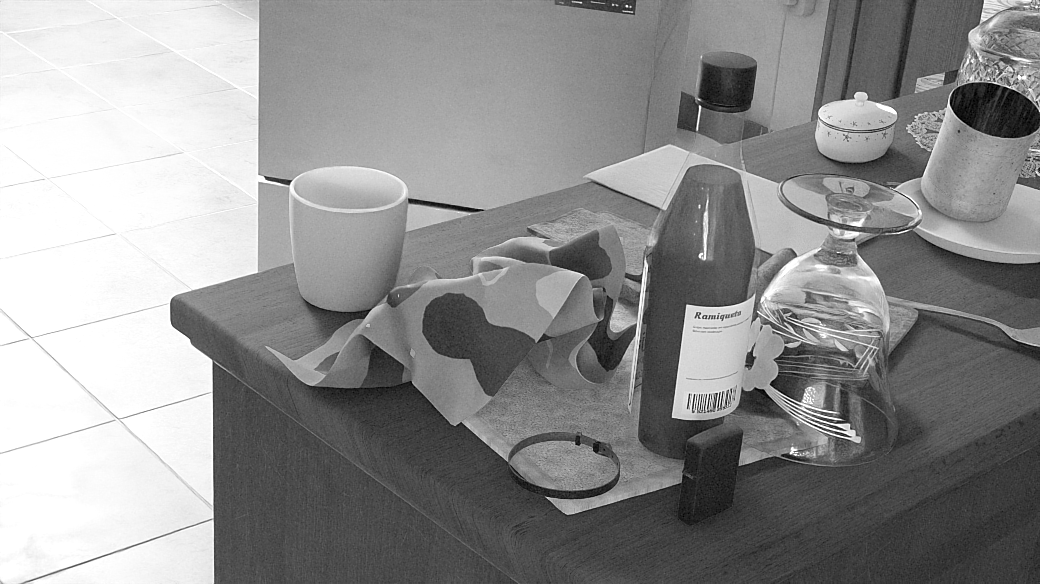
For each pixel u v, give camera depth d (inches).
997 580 47.79
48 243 128.30
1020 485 46.88
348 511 44.00
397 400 42.60
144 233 131.29
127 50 172.28
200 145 149.42
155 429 104.54
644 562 36.85
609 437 41.37
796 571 39.40
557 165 97.39
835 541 39.48
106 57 169.74
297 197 45.73
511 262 44.49
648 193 56.56
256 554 48.51
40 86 160.41
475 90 96.56
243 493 48.21
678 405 39.25
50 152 145.23
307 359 44.09
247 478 47.80
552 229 52.16
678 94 115.58
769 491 39.93
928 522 43.81
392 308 42.15
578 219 52.86
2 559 91.01
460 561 40.57
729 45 157.27
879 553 42.57
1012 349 47.93
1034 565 49.72
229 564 49.97
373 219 45.46
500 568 38.67
